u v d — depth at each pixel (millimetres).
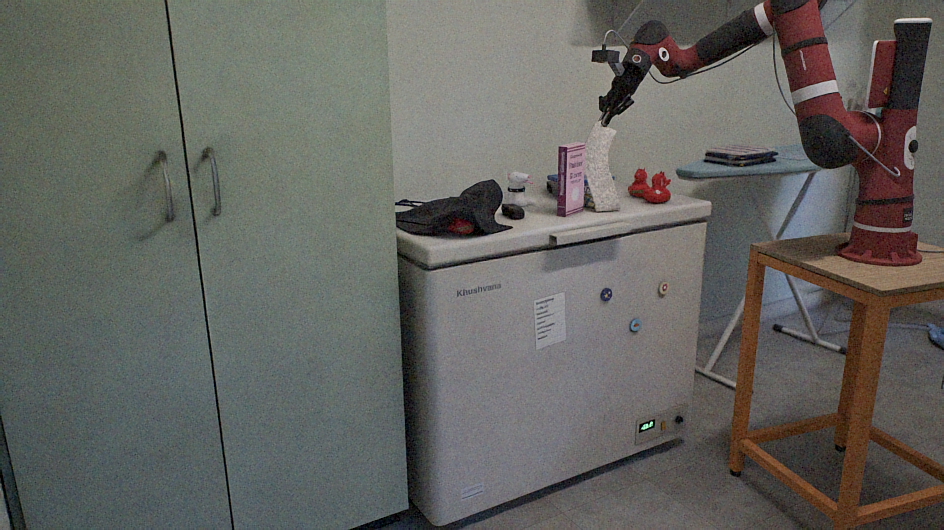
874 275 1791
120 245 1474
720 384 2913
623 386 2243
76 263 1441
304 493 1835
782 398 2791
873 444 2464
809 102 1783
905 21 1763
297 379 1748
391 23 2233
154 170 1472
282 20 1528
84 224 1431
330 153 1652
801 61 1783
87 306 1470
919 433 2529
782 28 1813
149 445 1604
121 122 1421
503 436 2040
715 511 2121
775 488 2227
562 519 2095
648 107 2850
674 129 2950
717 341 3335
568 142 2692
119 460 1578
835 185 3601
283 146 1594
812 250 2014
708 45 2094
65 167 1391
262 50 1522
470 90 2430
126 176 1449
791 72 1810
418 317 1868
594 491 2224
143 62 1415
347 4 1590
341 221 1707
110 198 1443
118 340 1517
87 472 1550
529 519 2097
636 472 2321
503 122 2526
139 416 1577
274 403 1732
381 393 1879
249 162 1565
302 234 1665
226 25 1475
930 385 2881
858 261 1898
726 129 3106
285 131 1588
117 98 1407
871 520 1899
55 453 1507
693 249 2254
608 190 2101
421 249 1789
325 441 1829
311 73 1586
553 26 2535
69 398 1495
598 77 2689
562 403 2127
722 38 2064
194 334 1595
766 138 3252
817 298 3739
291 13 1534
